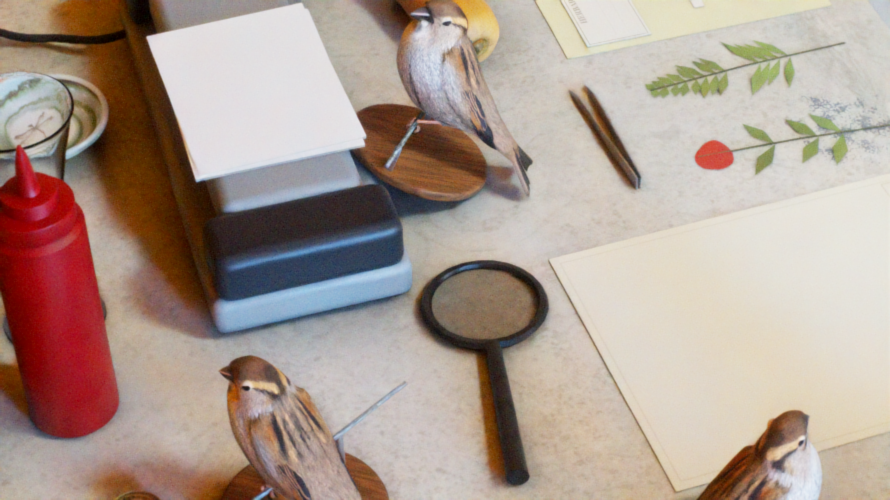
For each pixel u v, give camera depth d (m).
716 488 1.099
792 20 1.529
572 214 1.377
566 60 1.499
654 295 1.317
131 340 1.299
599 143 1.430
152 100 1.424
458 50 1.330
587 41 1.512
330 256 1.271
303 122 1.338
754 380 1.261
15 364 1.285
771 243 1.350
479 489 1.203
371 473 1.204
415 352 1.286
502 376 1.252
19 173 1.121
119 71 1.501
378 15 1.544
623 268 1.336
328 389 1.264
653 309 1.308
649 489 1.201
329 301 1.296
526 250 1.352
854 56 1.496
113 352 1.291
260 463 1.132
